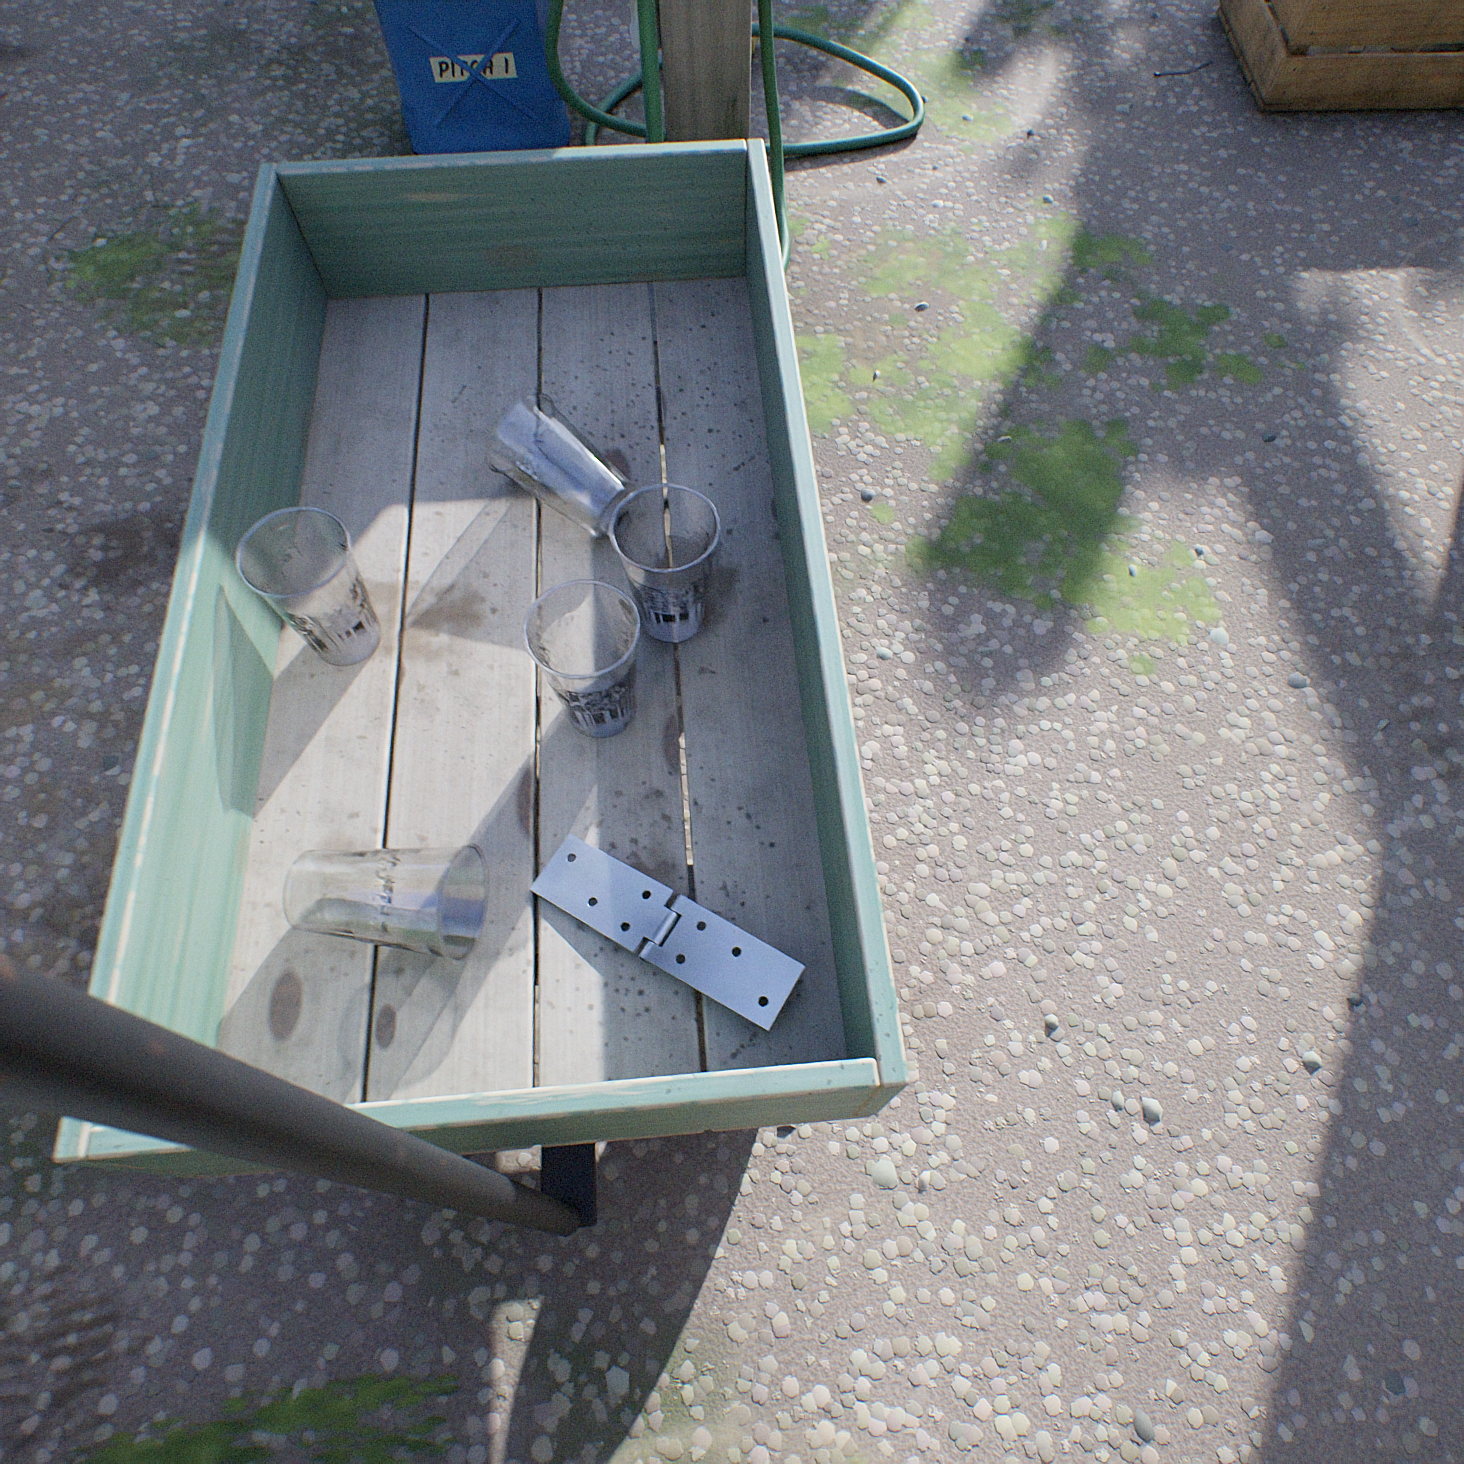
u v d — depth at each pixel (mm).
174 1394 787
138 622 1113
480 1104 524
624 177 900
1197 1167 865
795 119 1533
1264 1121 883
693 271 993
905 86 1527
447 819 738
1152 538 1173
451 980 684
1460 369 1300
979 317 1338
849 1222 845
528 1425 779
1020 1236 841
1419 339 1324
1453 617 1125
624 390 933
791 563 776
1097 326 1332
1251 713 1068
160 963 597
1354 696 1078
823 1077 531
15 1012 160
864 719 1062
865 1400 788
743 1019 673
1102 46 1625
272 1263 829
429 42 1327
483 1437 776
